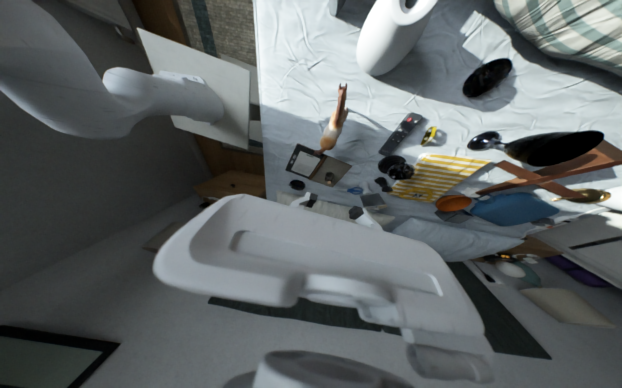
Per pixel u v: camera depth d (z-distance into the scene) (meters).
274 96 0.389
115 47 0.596
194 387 0.414
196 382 0.422
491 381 0.061
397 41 0.215
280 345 0.519
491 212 0.561
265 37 0.307
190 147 1.065
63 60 0.197
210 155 1.179
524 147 0.288
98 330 0.477
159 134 0.846
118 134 0.288
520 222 0.583
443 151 0.444
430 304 0.071
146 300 0.565
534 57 0.280
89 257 0.665
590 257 0.998
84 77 0.219
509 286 0.935
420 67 0.312
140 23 0.635
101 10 0.493
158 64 0.416
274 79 0.361
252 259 0.063
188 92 0.380
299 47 0.311
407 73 0.322
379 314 0.076
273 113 0.423
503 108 0.346
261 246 0.072
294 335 0.549
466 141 0.413
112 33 0.578
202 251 0.056
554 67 0.286
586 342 0.708
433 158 0.431
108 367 0.419
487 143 0.386
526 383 0.541
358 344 0.557
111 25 0.570
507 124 0.369
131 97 0.289
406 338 0.068
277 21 0.287
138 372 0.420
